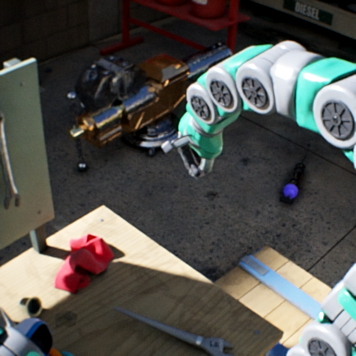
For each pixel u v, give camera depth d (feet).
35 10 11.835
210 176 9.889
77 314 4.071
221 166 10.145
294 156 10.606
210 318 4.175
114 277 4.391
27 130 3.710
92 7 13.155
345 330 2.651
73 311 4.088
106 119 9.231
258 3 16.018
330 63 2.235
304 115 2.279
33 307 4.039
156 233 8.666
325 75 2.154
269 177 10.025
